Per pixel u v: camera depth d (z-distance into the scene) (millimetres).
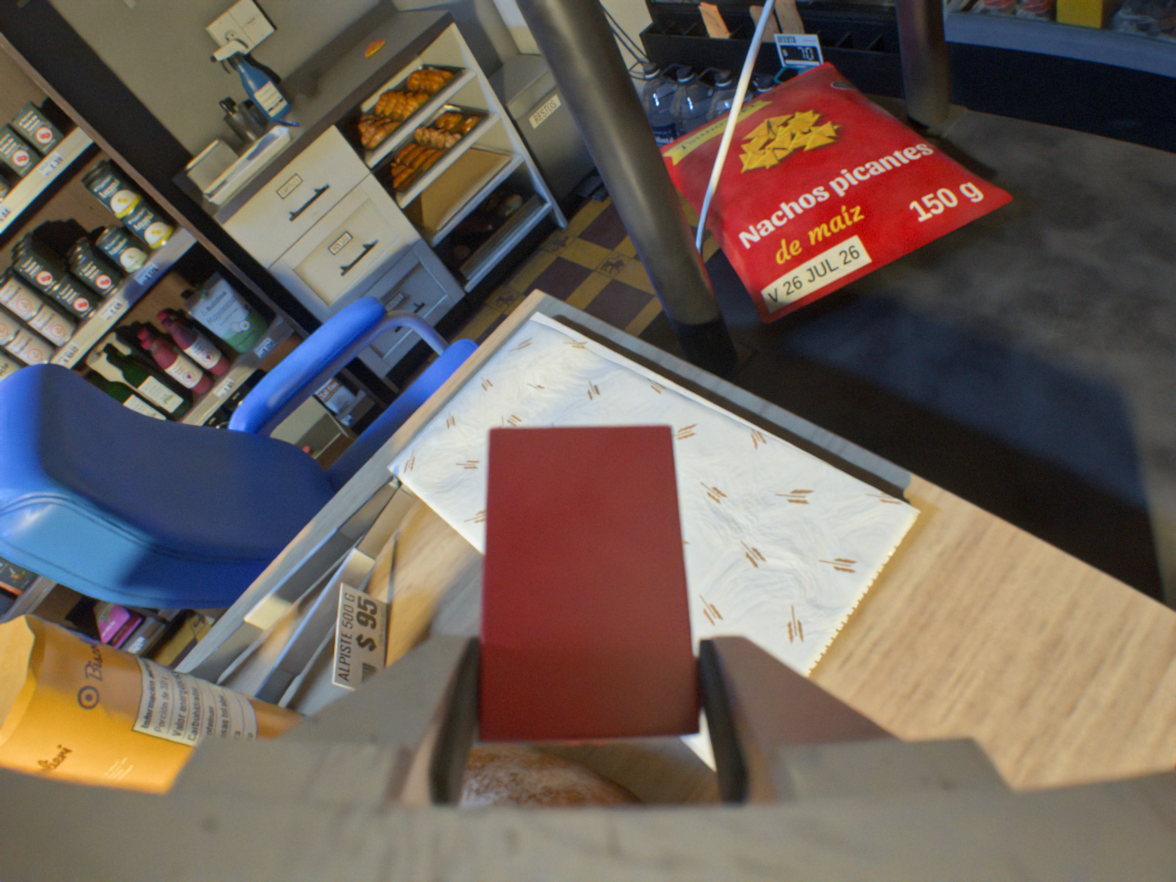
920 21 504
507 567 102
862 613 303
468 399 456
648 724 93
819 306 525
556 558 103
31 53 1499
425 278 2218
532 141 2332
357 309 1457
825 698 80
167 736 272
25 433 871
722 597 320
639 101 355
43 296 1586
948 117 579
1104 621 259
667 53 2225
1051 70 1420
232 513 1100
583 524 106
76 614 2201
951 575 296
